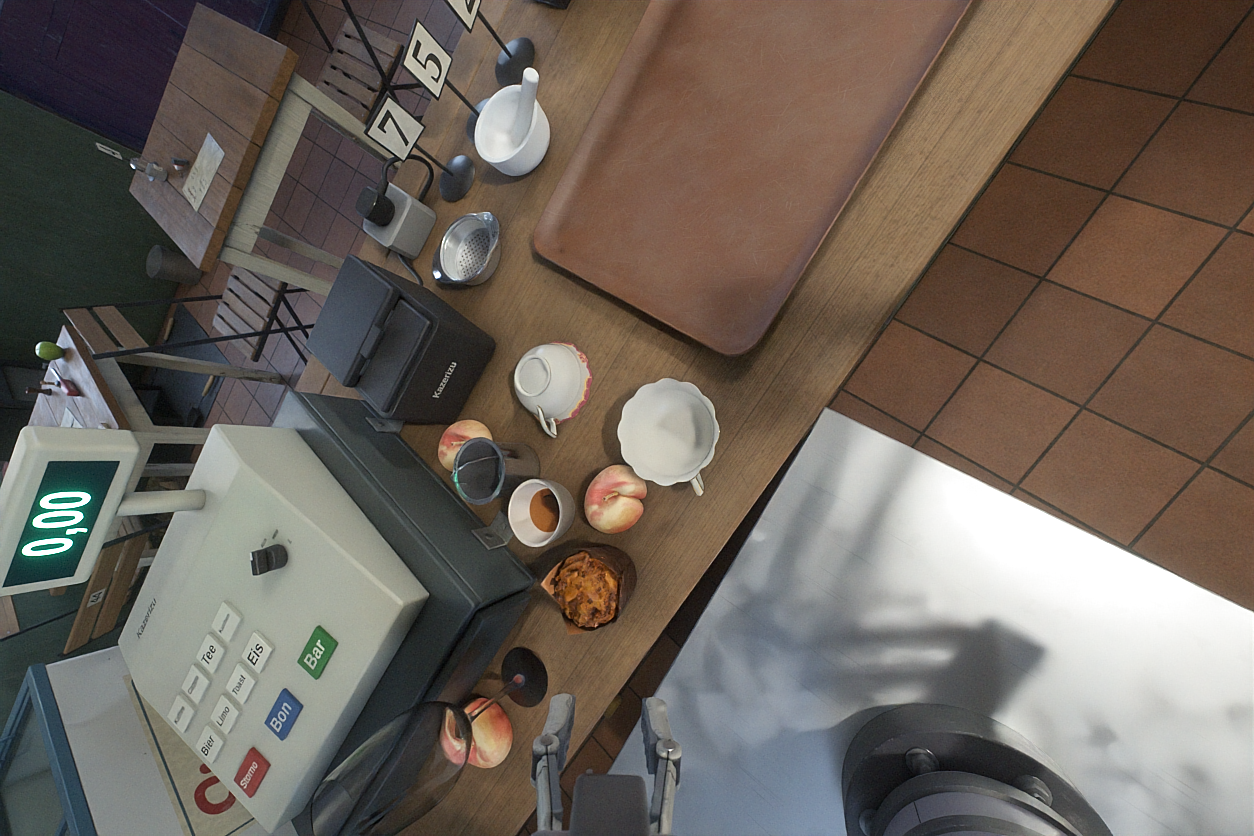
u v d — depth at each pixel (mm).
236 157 1237
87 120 2447
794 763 459
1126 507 976
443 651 430
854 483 456
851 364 402
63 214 2408
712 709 498
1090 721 370
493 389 570
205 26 1381
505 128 568
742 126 454
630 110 512
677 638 1369
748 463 430
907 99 378
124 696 1413
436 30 2055
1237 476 911
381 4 2246
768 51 449
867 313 397
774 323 430
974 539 412
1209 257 952
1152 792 352
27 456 345
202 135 1333
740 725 484
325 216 2308
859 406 1209
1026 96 361
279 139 1294
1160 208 990
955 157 378
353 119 1396
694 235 467
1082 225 1043
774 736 469
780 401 422
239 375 2195
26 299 2475
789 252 425
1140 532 964
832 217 398
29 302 2490
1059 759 376
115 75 2440
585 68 548
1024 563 395
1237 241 936
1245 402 914
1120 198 1019
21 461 346
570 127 551
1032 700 386
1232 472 914
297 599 441
